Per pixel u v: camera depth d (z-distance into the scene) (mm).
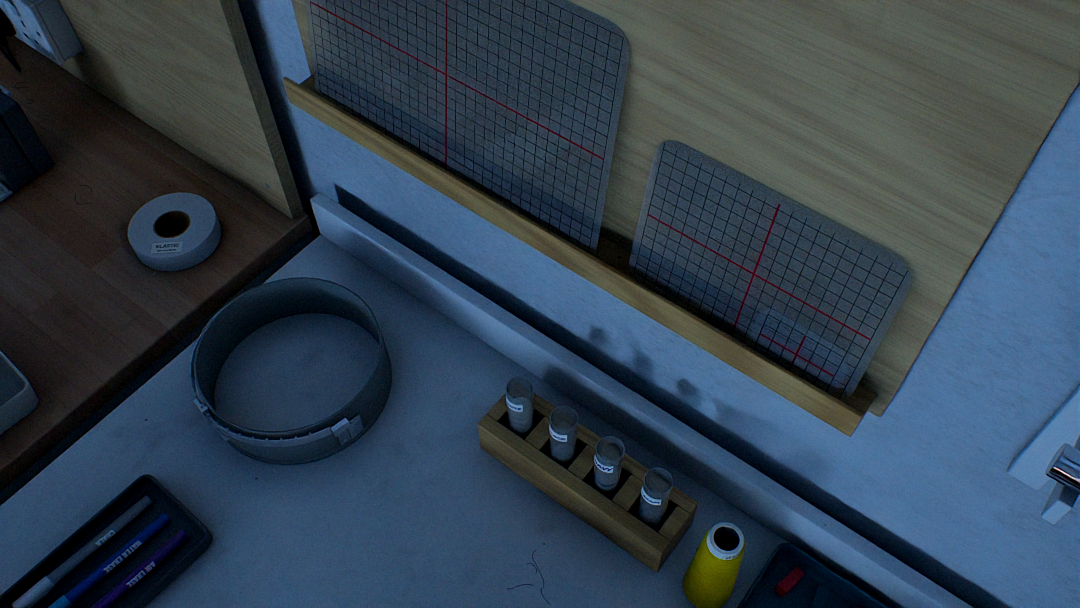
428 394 971
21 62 1275
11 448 935
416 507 898
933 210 543
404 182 959
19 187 1133
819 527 823
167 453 932
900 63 493
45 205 1124
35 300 1042
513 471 920
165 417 956
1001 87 467
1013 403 626
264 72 992
